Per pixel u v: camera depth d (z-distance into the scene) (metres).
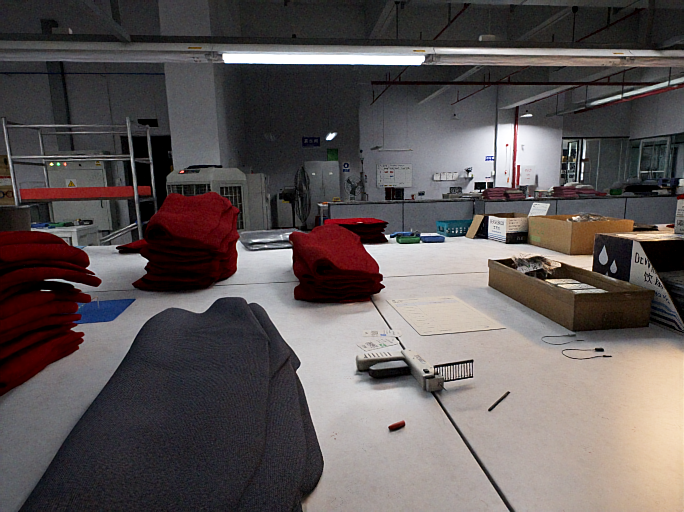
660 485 0.475
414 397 0.681
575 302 0.942
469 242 2.340
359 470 0.512
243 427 0.493
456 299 1.225
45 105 6.813
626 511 0.440
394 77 12.295
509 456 0.531
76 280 0.835
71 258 0.848
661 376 0.732
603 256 1.143
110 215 6.992
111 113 6.951
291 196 5.733
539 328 0.979
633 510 0.441
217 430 0.480
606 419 0.607
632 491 0.467
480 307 1.150
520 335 0.938
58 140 6.833
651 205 7.497
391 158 15.996
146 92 6.960
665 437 0.562
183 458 0.438
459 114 16.024
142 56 2.241
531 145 16.574
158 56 2.250
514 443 0.557
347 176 11.357
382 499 0.464
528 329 0.974
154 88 6.965
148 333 0.668
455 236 2.584
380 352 0.863
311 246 1.334
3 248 0.692
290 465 0.456
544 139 16.596
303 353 0.867
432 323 1.025
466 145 16.260
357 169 11.357
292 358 0.724
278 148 11.016
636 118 16.627
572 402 0.654
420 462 0.523
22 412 0.663
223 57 2.290
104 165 7.062
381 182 16.092
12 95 6.732
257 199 8.202
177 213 1.540
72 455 0.397
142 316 1.140
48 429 0.614
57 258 0.808
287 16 8.556
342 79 10.916
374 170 15.996
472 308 1.136
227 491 0.408
